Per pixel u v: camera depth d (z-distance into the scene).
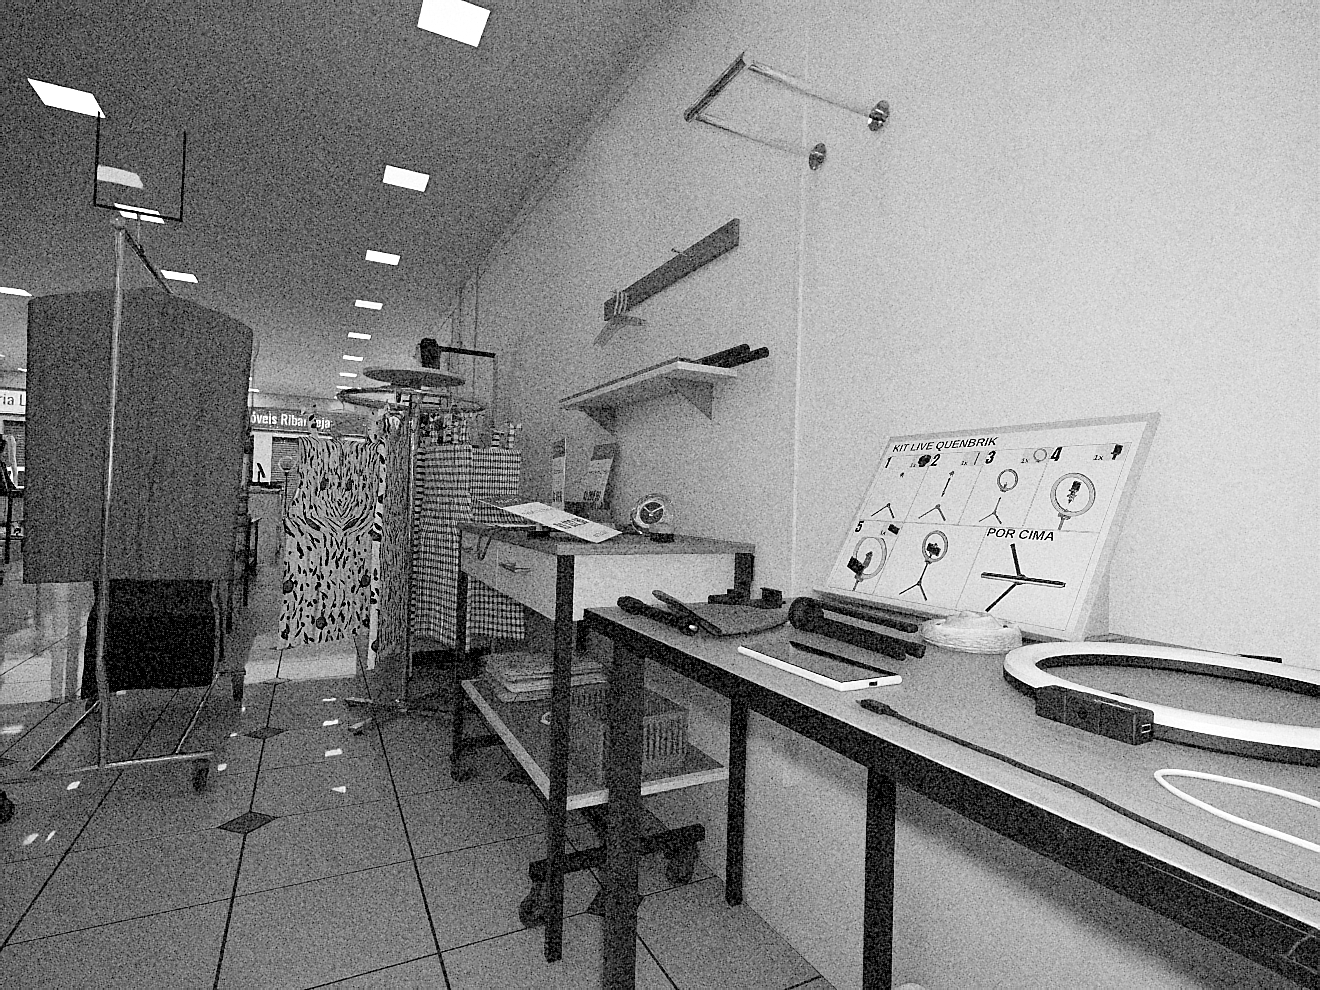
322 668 3.600
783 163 1.576
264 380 9.729
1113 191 0.913
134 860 1.706
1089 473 0.861
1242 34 0.790
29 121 2.924
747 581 1.606
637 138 2.325
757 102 1.681
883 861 1.147
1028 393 1.012
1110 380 0.908
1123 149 0.904
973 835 1.068
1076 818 0.346
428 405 6.338
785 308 1.549
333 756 2.412
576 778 1.544
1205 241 0.816
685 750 1.623
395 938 1.437
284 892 1.589
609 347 2.482
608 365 2.484
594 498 2.385
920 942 1.151
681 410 1.974
